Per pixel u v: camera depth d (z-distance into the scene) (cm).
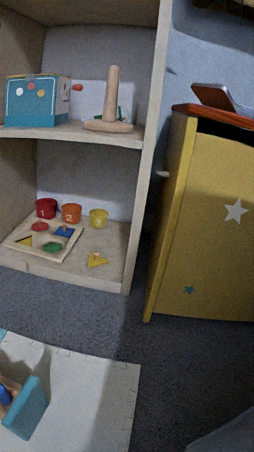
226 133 61.9
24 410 21.9
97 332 48.0
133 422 30.4
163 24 30.7
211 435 12.2
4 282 56.9
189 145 33.2
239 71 57.1
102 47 58.9
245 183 34.0
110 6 40.6
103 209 82.0
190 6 49.3
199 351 44.8
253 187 34.0
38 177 82.4
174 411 32.4
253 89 58.8
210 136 31.9
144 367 41.2
